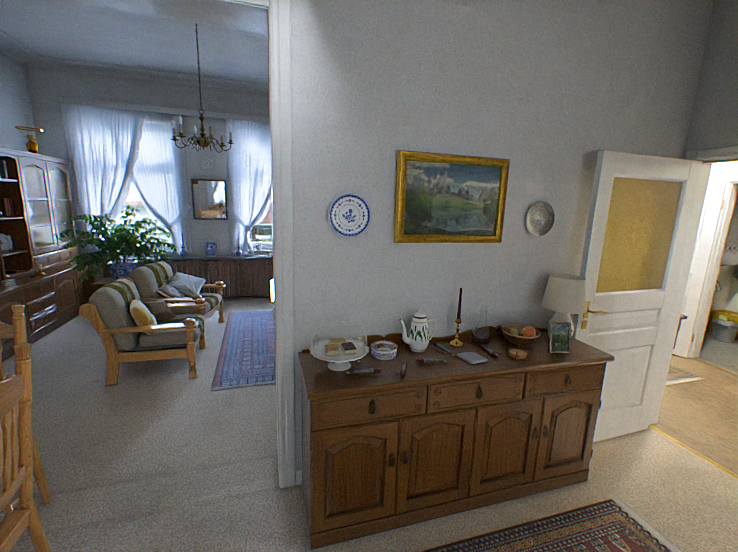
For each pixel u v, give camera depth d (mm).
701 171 2459
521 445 2015
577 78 2157
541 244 2325
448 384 1781
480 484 1982
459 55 1918
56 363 3569
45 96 4974
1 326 1770
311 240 1884
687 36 2334
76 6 3371
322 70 1736
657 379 2714
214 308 4619
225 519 1892
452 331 2258
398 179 1915
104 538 1765
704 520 1986
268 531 1832
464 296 2232
